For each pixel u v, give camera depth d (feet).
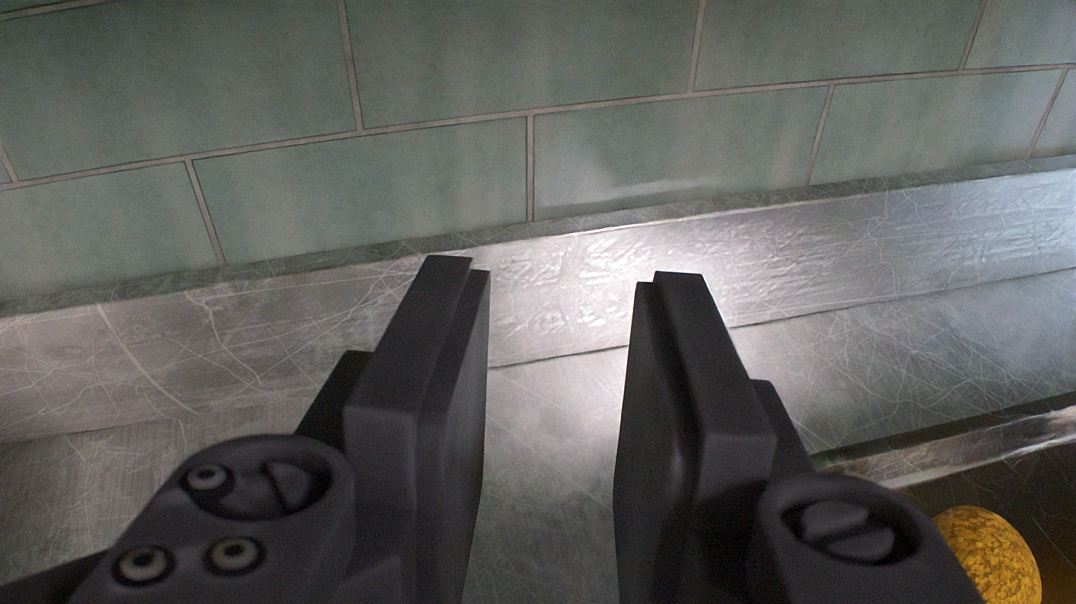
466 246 1.285
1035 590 1.043
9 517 1.256
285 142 1.138
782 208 1.371
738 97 1.257
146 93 1.035
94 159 1.082
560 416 1.424
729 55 1.198
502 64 1.129
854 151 1.390
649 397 0.243
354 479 0.194
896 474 1.317
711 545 0.190
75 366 1.267
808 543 0.171
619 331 1.502
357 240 1.292
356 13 1.029
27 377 1.259
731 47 1.189
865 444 1.285
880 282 1.576
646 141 1.279
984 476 1.330
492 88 1.153
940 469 1.333
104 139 1.065
